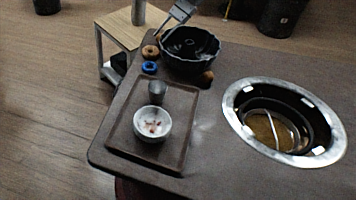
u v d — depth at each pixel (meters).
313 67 1.067
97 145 0.824
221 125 0.867
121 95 0.983
